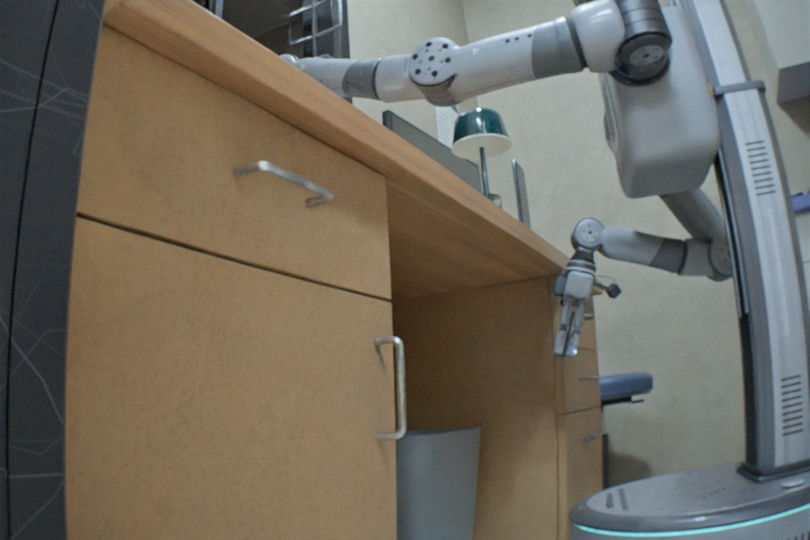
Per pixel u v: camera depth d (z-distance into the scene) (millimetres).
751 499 634
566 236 2460
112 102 455
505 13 2889
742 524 595
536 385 1314
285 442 528
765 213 849
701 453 1887
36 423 101
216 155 538
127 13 455
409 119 2195
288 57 1208
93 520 358
